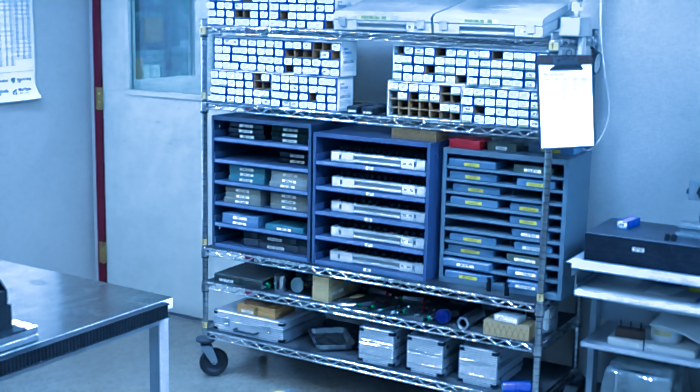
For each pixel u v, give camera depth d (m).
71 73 5.527
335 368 4.855
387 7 4.125
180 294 5.554
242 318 4.600
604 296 3.727
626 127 4.232
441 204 4.088
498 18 3.795
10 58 5.169
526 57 3.758
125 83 5.523
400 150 4.256
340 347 4.431
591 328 4.112
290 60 4.270
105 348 5.064
